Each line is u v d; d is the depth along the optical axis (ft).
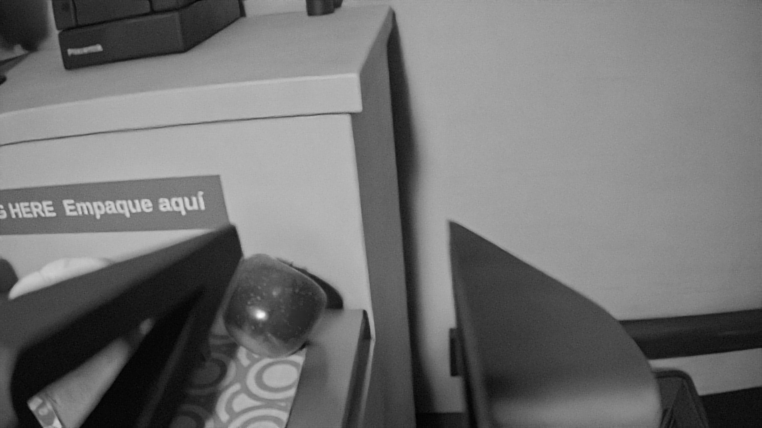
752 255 2.890
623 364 0.217
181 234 1.742
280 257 1.749
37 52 2.581
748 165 2.668
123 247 1.783
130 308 0.345
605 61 2.526
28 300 0.310
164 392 0.381
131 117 1.567
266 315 1.449
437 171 2.834
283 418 1.380
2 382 0.243
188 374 0.412
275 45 1.872
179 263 0.398
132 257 0.391
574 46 2.511
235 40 2.029
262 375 1.518
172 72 1.703
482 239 0.396
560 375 0.217
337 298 1.797
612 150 2.710
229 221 1.707
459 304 0.354
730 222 2.816
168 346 0.400
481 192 2.864
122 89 1.601
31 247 1.821
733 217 2.802
